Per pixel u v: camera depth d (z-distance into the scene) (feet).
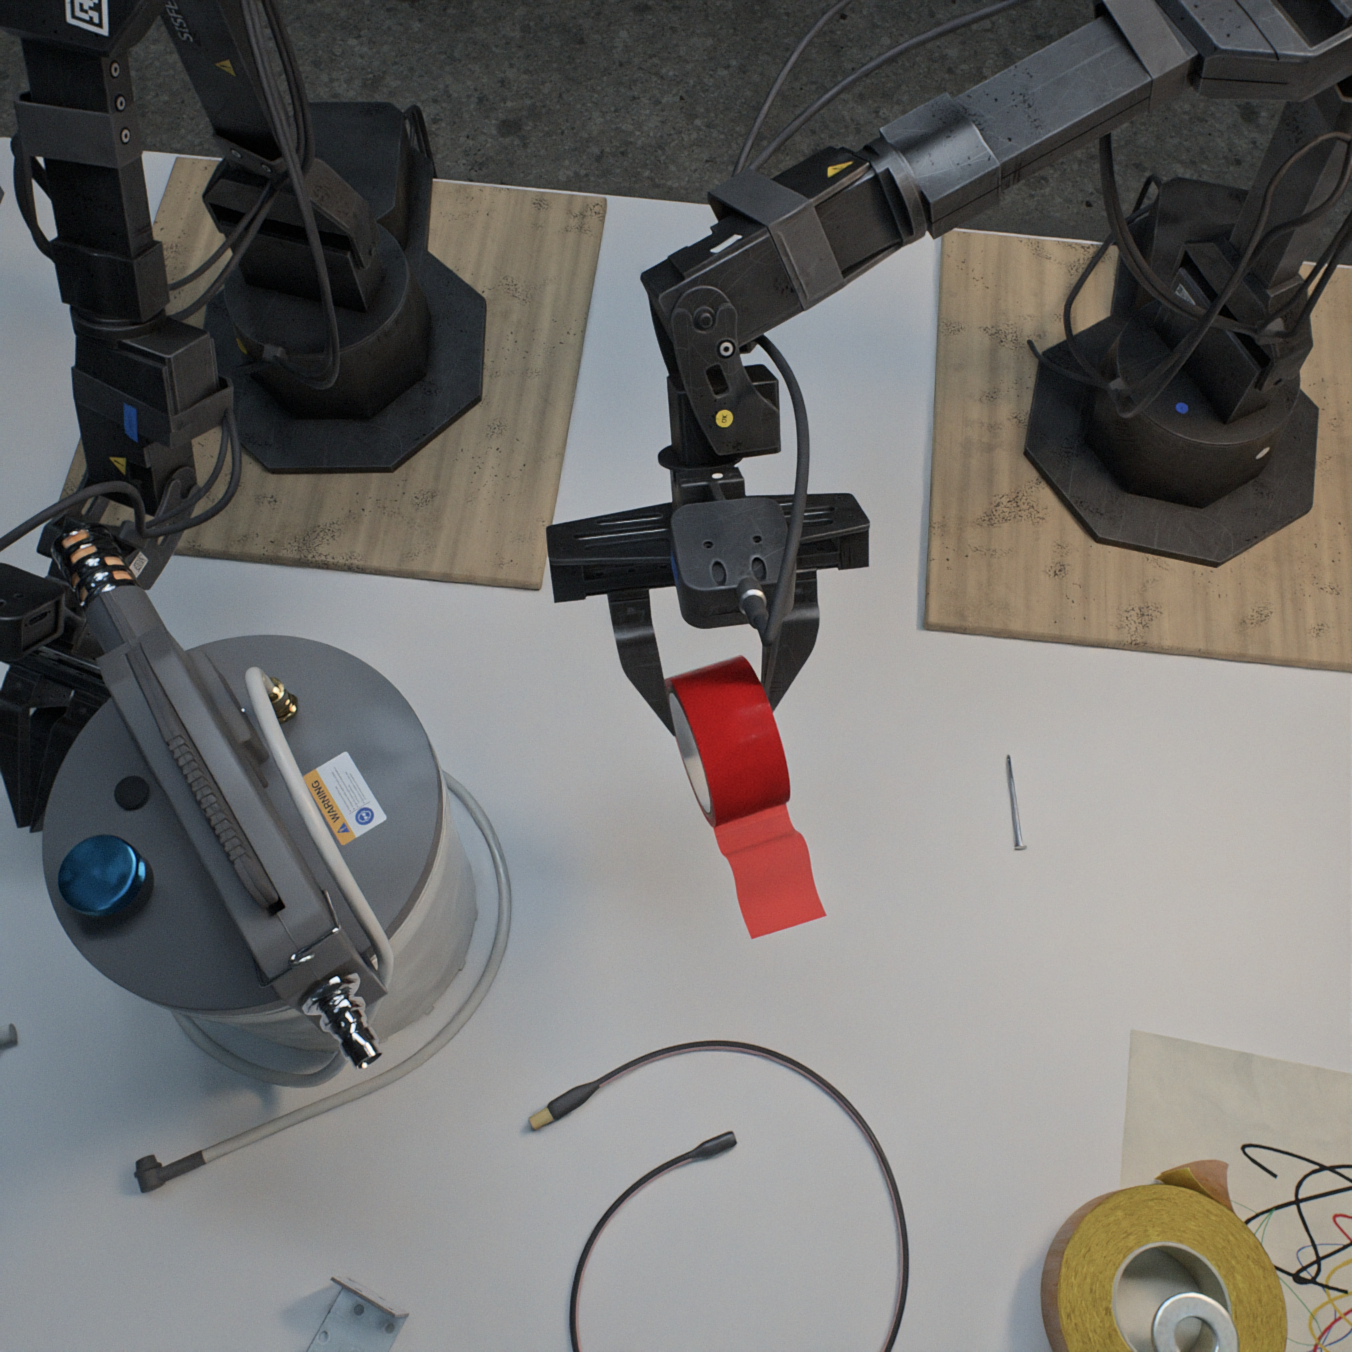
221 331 3.262
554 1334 2.476
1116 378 2.960
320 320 2.990
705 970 2.747
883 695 2.998
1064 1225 2.551
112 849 2.036
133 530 2.421
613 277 3.439
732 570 1.773
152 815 2.135
